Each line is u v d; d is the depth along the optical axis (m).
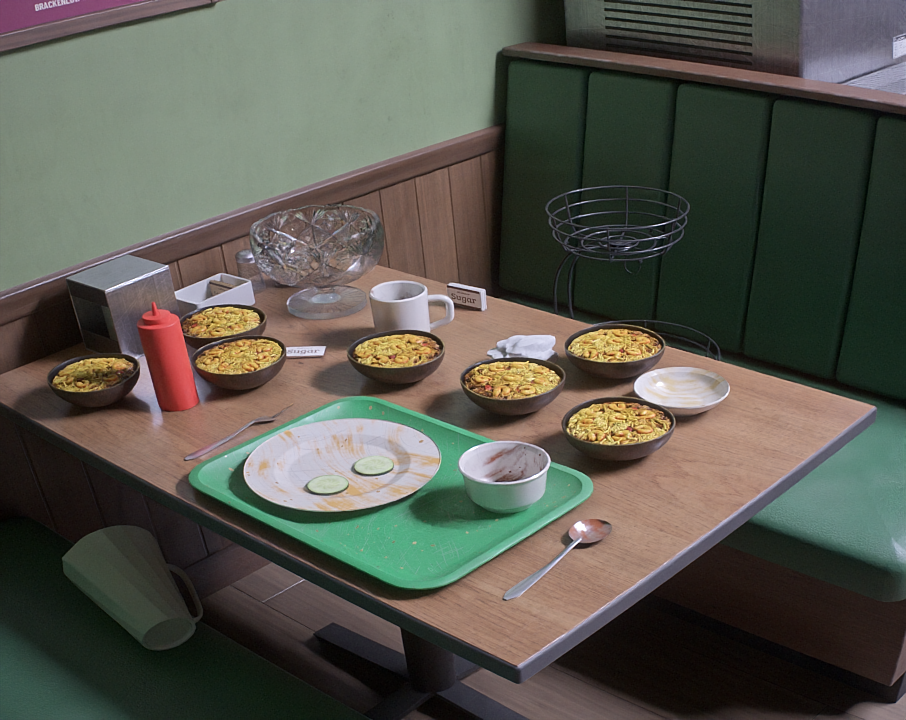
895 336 2.053
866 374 2.117
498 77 2.437
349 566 1.355
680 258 2.300
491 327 1.896
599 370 1.675
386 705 2.006
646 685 2.071
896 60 2.397
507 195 2.528
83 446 1.633
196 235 2.038
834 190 2.034
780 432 1.558
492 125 2.478
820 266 2.106
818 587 1.883
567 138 2.373
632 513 1.416
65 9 1.718
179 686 1.541
